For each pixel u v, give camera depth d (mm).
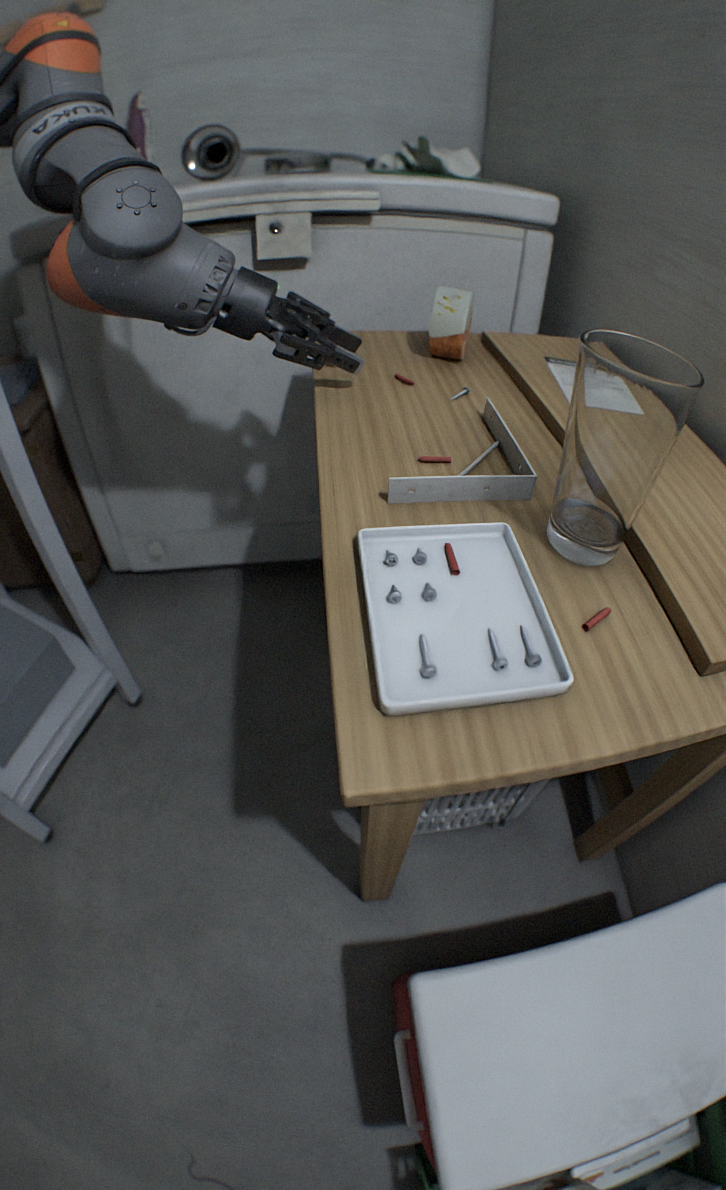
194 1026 559
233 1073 511
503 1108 296
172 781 857
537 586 369
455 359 652
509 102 835
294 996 615
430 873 770
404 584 360
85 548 1085
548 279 889
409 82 905
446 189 648
